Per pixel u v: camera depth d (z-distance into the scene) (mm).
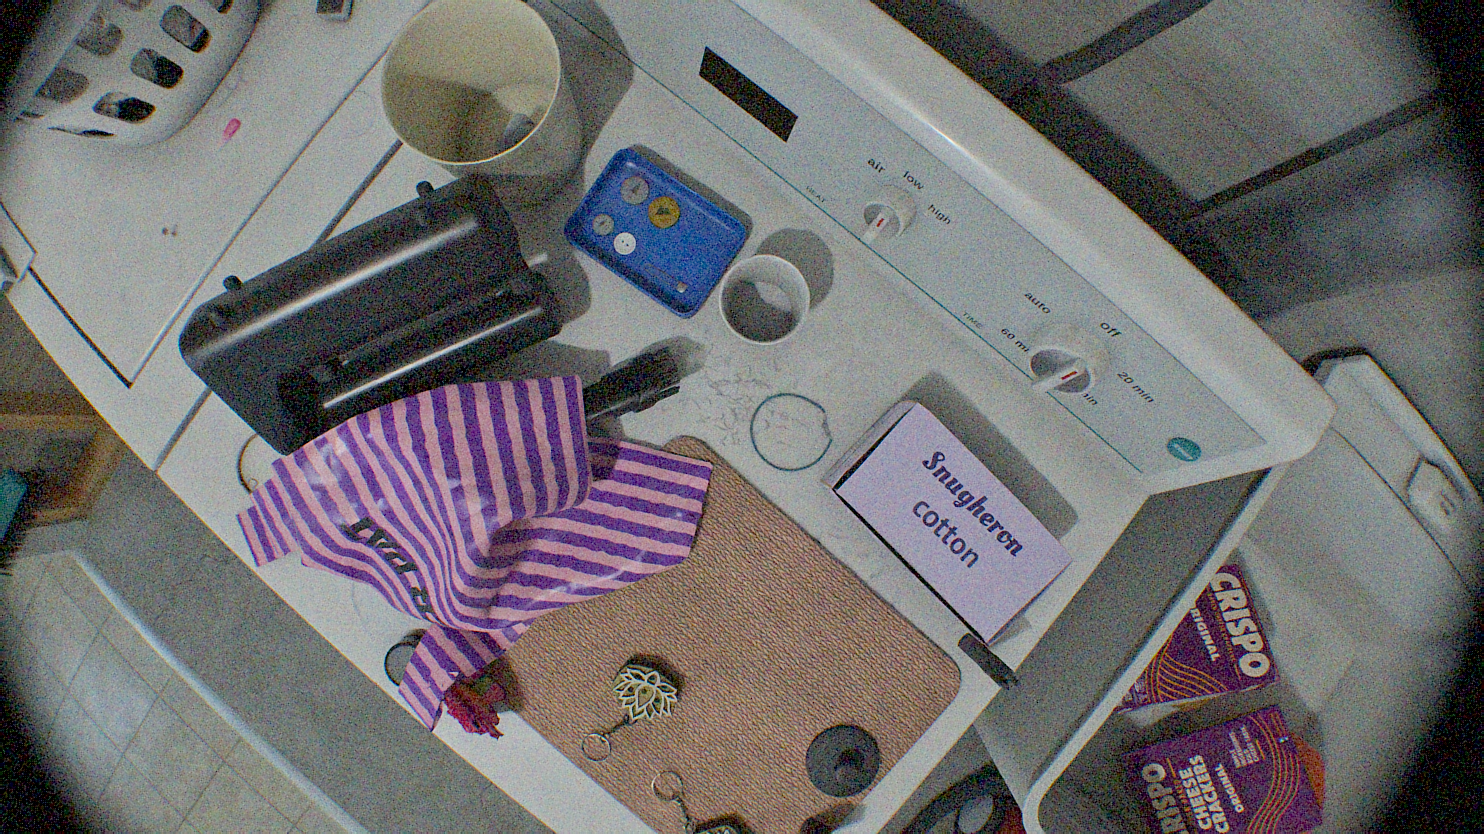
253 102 560
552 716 537
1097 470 546
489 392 470
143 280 555
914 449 488
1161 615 620
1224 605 827
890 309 552
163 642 1455
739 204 555
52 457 1345
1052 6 555
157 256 555
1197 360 416
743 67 472
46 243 557
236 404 453
